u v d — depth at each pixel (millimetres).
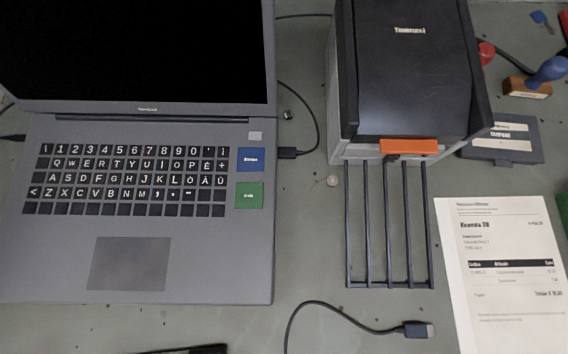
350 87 276
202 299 322
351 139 310
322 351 326
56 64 310
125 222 347
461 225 369
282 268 353
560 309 340
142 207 351
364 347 328
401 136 289
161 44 288
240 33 277
